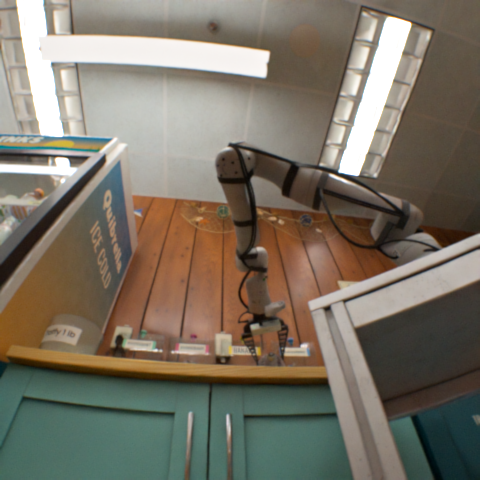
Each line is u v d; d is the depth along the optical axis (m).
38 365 0.554
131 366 0.568
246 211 0.732
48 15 1.461
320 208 0.631
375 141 2.167
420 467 0.474
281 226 2.203
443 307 0.259
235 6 1.491
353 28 1.560
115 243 1.317
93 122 1.911
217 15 1.521
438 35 1.552
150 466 0.449
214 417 0.531
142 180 2.230
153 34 1.573
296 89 1.815
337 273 1.830
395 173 2.233
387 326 0.274
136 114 1.895
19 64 1.642
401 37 1.605
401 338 0.363
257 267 0.834
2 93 1.711
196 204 2.217
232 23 1.553
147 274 1.605
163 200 2.294
